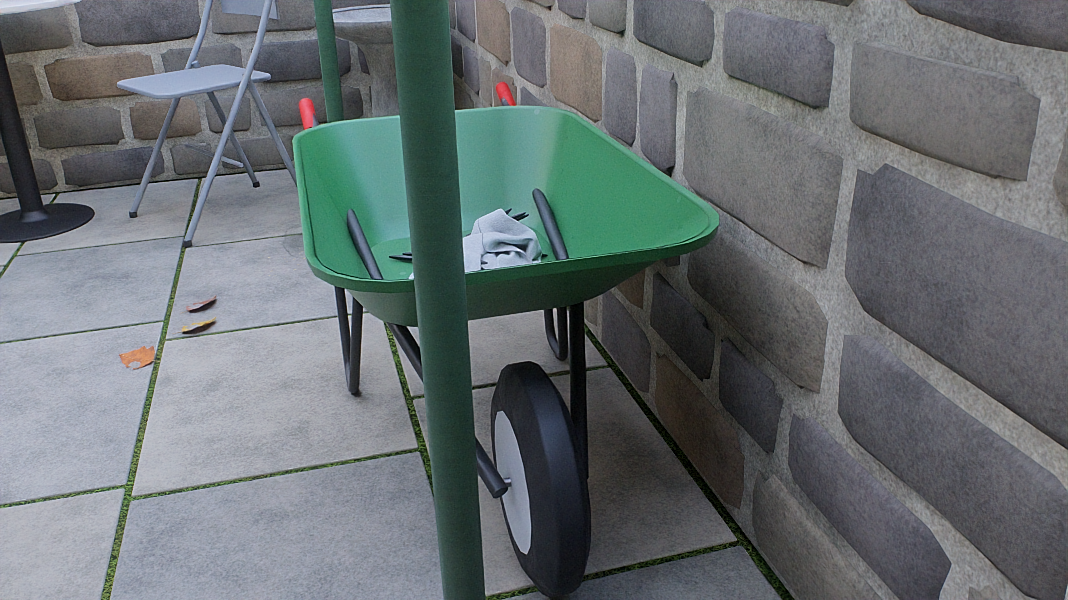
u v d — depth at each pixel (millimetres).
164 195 3108
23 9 2408
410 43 637
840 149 1011
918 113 859
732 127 1239
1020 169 753
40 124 3069
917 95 856
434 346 745
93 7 2965
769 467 1290
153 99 3150
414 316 1252
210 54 3135
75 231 2787
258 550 1391
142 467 1602
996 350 799
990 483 829
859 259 993
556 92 2039
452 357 750
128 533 1432
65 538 1422
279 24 3158
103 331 2121
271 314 2188
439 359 750
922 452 926
